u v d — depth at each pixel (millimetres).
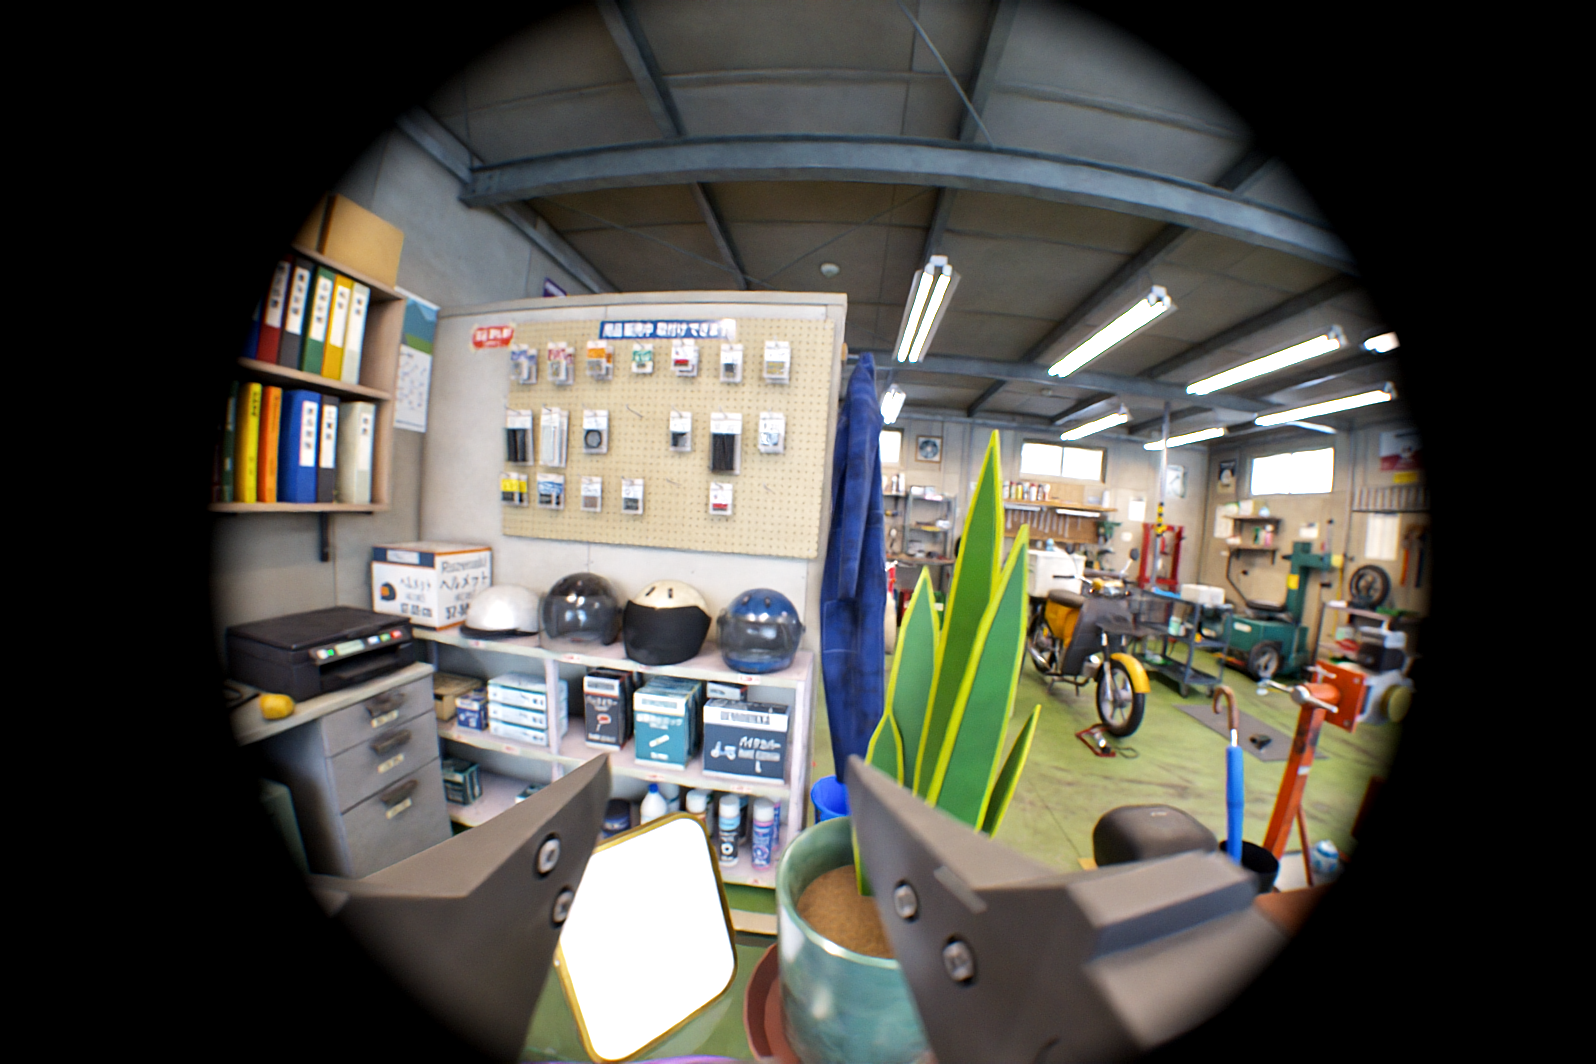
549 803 79
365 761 1026
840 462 1489
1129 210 1447
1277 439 4371
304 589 1175
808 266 2611
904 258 2438
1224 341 2656
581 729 1549
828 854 300
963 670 249
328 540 1242
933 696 268
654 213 2106
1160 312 2031
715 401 1519
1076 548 5747
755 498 1535
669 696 1359
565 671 1650
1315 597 3804
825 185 1868
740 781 1342
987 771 209
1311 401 2862
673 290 2989
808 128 1528
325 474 1039
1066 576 3098
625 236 2312
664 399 1529
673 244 2405
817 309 1496
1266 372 2420
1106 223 1861
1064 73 1135
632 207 2049
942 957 67
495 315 1565
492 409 1593
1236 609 4915
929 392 5130
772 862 1429
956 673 253
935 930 70
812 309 1497
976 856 71
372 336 1203
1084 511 5704
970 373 3623
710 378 1514
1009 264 2364
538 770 1693
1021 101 1284
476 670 1678
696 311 1521
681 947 266
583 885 238
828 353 1484
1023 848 1654
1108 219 1830
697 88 1335
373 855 1015
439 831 1276
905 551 5498
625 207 2047
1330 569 3650
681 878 283
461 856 59
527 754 1361
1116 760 2365
